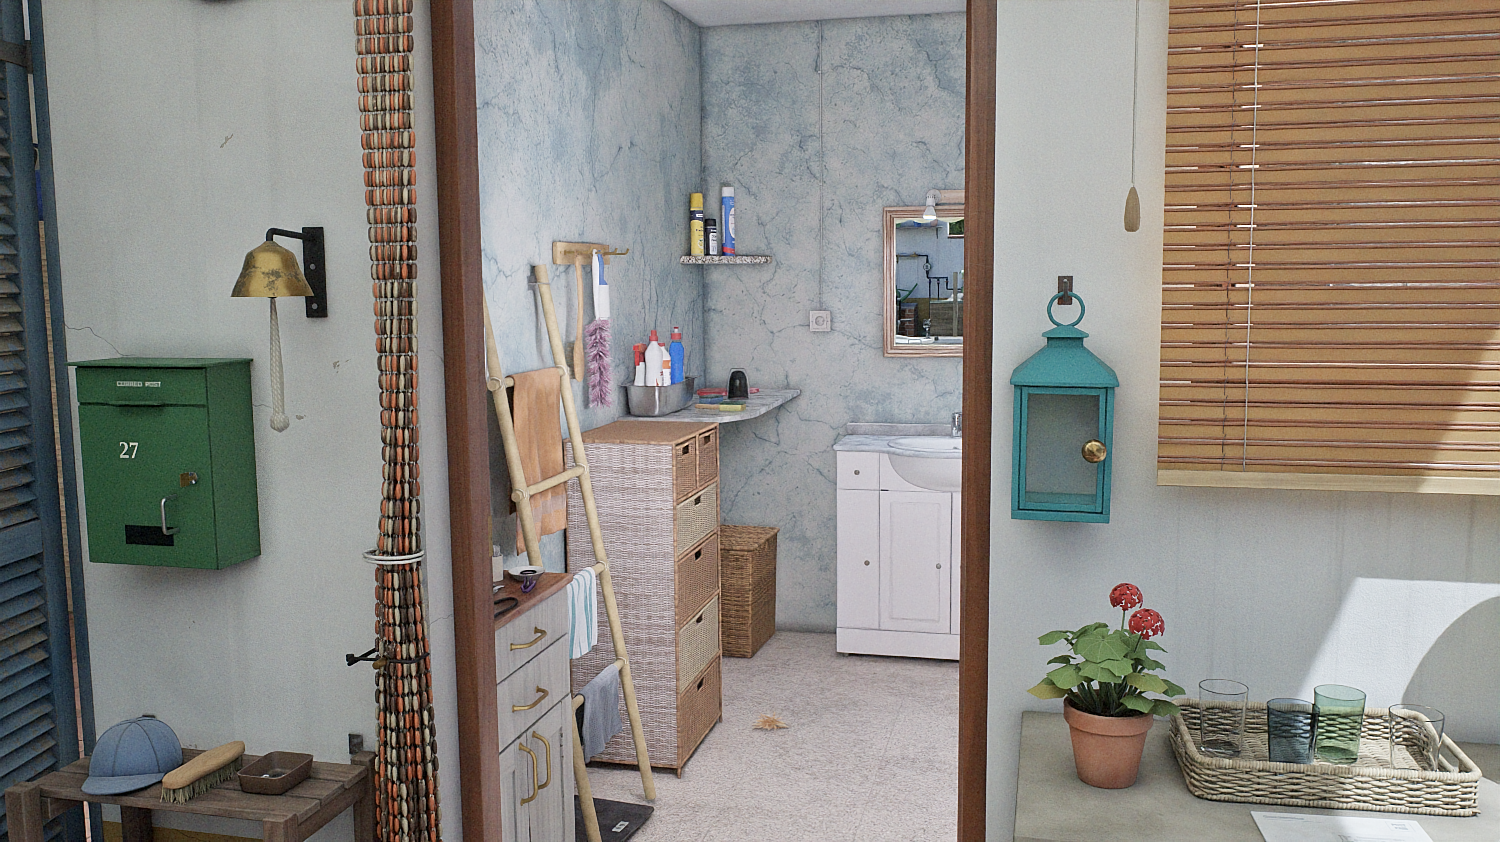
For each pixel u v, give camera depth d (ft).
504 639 8.571
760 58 16.576
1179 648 6.254
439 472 7.354
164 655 7.751
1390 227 5.632
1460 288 5.574
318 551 7.394
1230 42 5.739
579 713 10.735
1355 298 5.686
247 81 7.140
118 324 7.546
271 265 6.630
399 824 7.044
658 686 12.336
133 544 7.213
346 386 7.218
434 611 7.325
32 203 7.513
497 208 10.742
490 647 7.737
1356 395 5.715
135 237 7.444
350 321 7.162
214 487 7.060
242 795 6.905
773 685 15.111
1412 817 5.151
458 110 7.186
